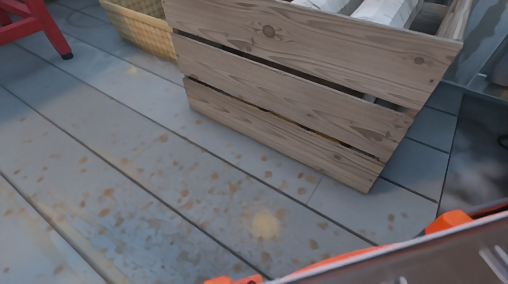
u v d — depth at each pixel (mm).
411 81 303
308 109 424
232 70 469
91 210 479
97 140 596
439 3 624
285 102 444
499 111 643
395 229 448
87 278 402
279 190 502
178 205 483
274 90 441
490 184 503
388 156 393
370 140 393
